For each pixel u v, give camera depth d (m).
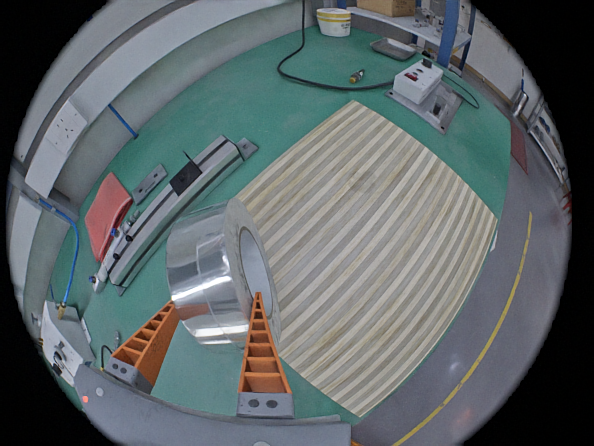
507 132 0.278
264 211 0.285
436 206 0.253
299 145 0.315
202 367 0.222
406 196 0.265
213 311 0.125
